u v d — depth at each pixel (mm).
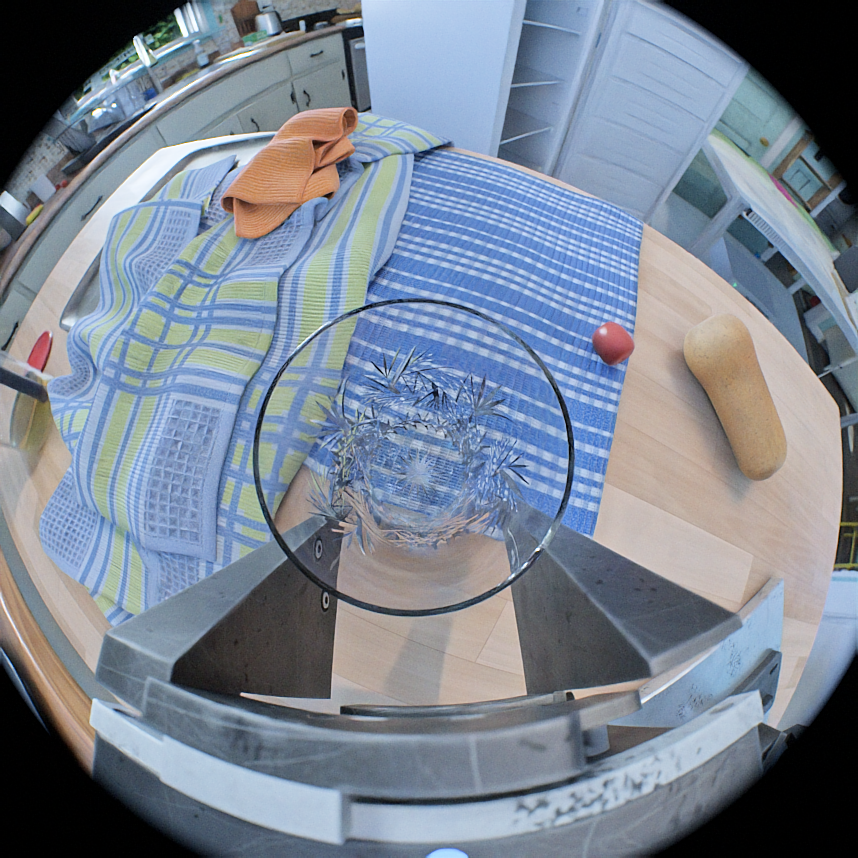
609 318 191
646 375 185
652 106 459
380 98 596
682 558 154
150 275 149
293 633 64
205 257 163
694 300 206
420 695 136
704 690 113
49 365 185
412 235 207
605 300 194
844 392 1188
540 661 65
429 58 407
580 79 481
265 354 165
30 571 128
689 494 165
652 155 638
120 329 148
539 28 368
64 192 330
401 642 145
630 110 508
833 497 159
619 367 182
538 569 72
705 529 159
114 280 159
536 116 685
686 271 216
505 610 150
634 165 709
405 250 203
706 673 117
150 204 151
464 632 147
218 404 141
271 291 157
